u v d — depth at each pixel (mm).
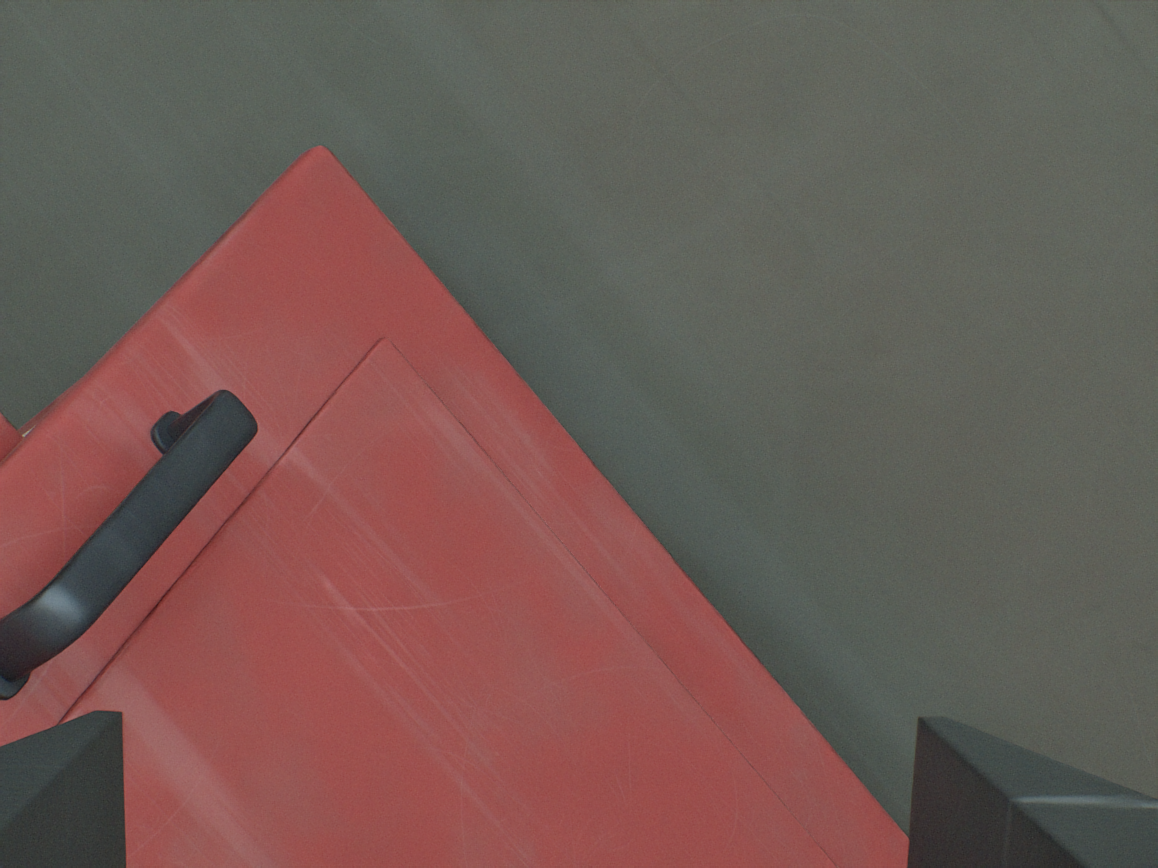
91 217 1097
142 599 816
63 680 782
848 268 983
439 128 1015
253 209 928
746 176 978
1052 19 905
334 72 1019
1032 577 1024
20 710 767
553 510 967
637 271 1016
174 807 785
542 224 1021
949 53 925
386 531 895
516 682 908
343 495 887
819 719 1097
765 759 992
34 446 812
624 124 985
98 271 1111
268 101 1036
